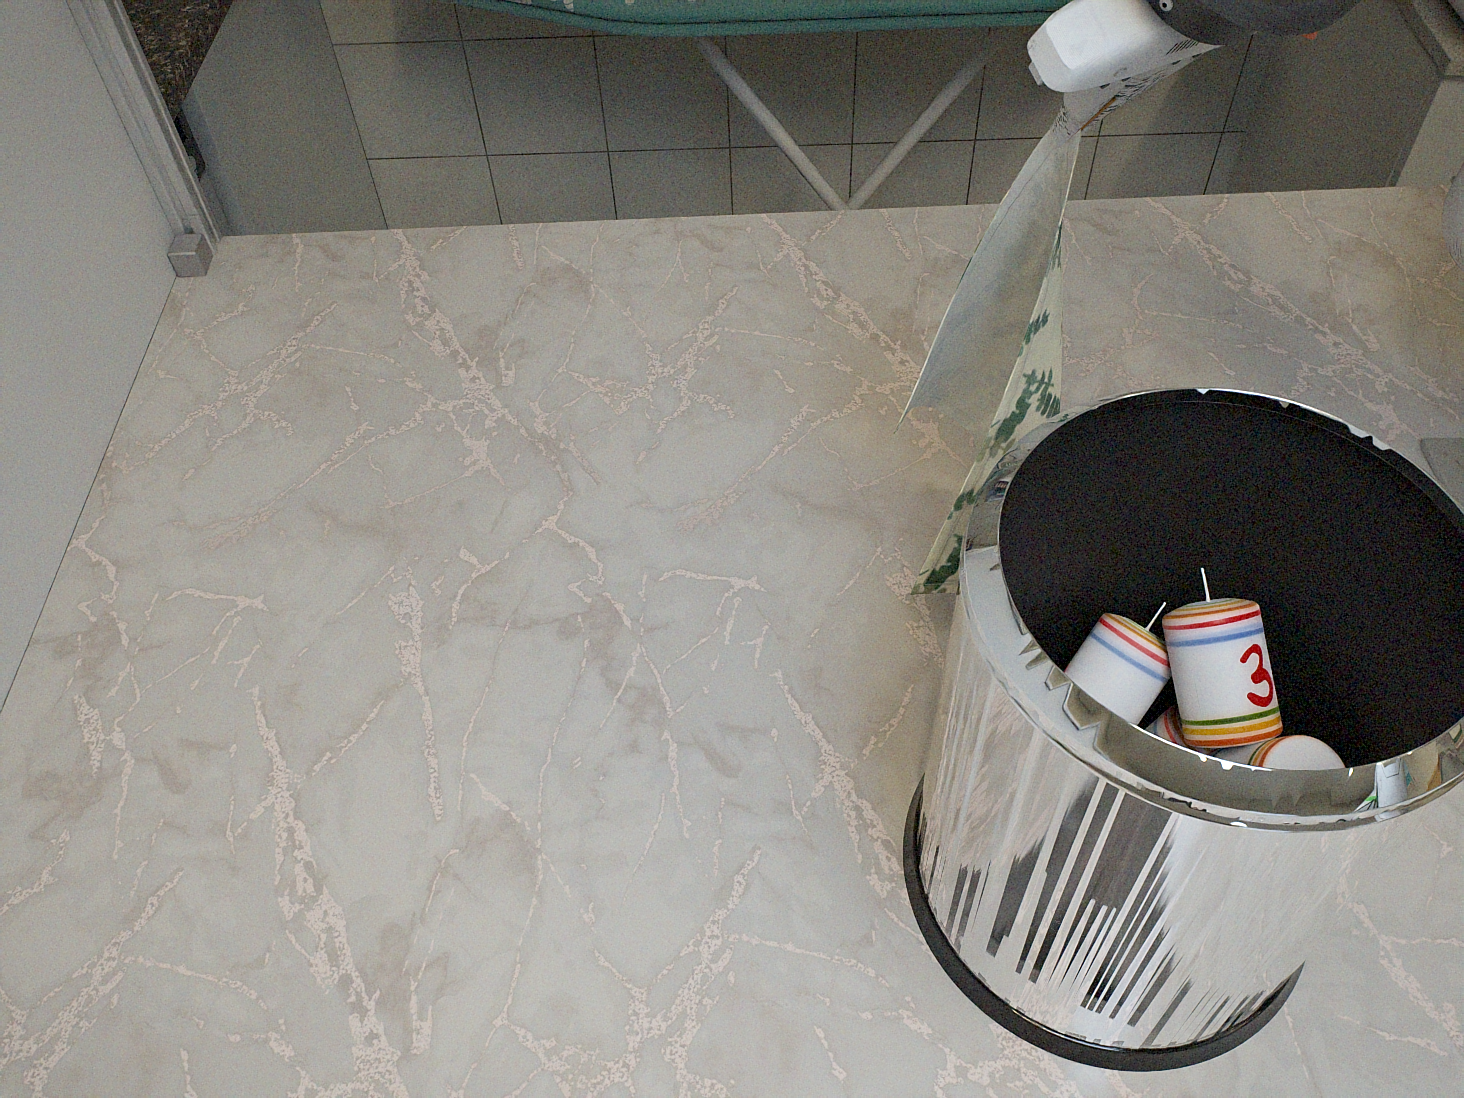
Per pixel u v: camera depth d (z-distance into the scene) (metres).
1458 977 0.716
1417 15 1.480
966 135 2.028
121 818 0.809
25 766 0.835
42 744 0.846
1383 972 0.719
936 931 0.728
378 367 1.071
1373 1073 0.685
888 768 0.812
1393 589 0.602
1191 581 0.700
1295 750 0.633
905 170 2.079
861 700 0.845
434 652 0.882
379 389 1.053
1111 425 0.612
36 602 0.911
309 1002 0.729
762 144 2.040
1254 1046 0.696
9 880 0.784
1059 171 0.640
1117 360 1.045
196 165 1.465
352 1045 0.713
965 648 0.555
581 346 1.079
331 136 1.887
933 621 0.884
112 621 0.909
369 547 0.945
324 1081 0.701
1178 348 1.051
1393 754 0.605
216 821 0.805
